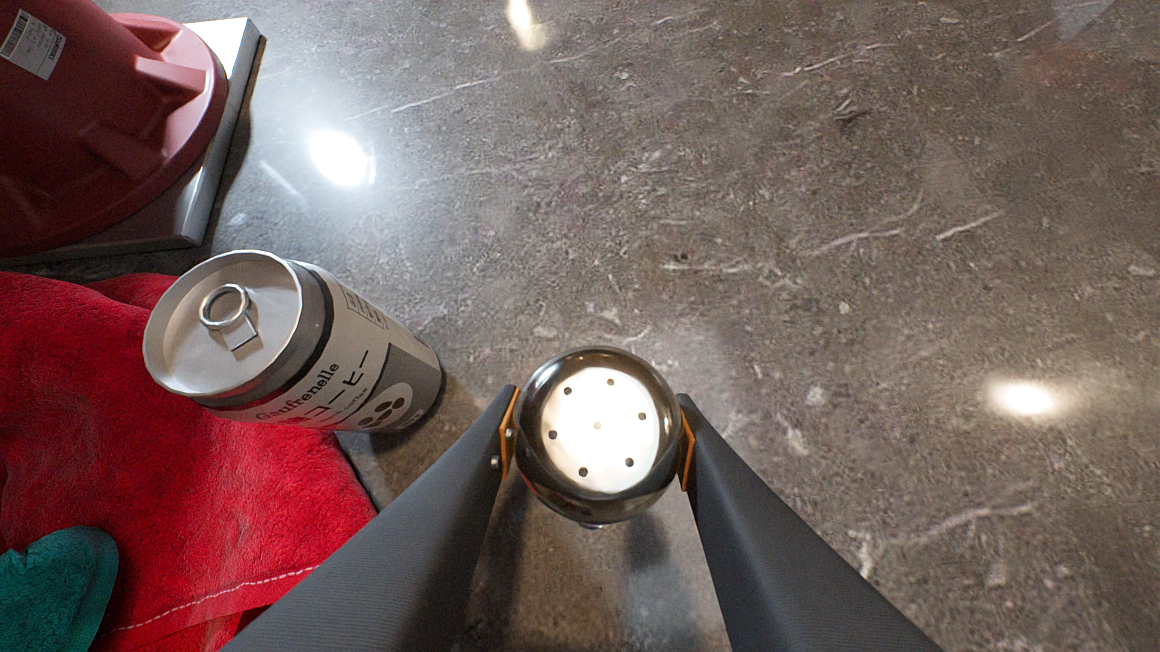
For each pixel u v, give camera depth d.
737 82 0.267
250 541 0.154
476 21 0.302
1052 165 0.233
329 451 0.176
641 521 0.175
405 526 0.057
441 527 0.057
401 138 0.262
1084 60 0.261
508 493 0.181
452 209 0.240
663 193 0.237
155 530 0.162
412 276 0.224
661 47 0.283
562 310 0.213
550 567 0.170
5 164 0.208
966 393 0.188
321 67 0.290
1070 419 0.182
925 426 0.184
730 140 0.250
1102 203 0.222
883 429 0.184
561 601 0.165
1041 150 0.237
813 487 0.177
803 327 0.204
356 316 0.122
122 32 0.239
